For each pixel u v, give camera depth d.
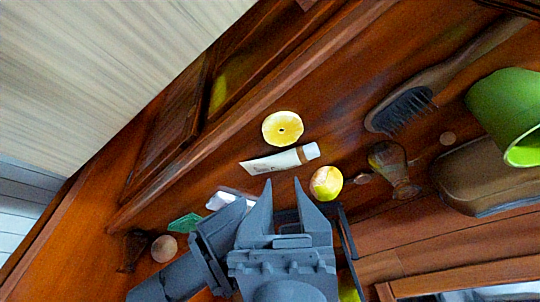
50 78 0.292
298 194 0.215
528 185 0.354
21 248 0.546
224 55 0.615
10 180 1.036
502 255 0.421
